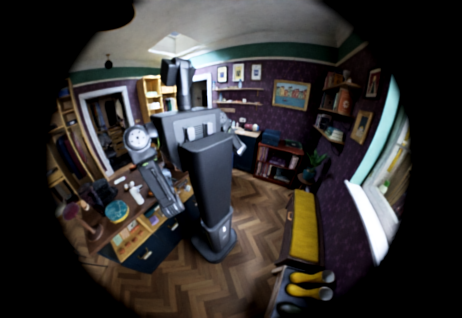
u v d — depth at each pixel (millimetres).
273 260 934
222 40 1557
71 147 924
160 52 1738
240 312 489
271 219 1428
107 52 945
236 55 1712
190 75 364
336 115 1141
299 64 1324
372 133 480
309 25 753
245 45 1537
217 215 545
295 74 1443
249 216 1492
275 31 1114
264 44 1395
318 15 515
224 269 877
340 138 924
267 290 658
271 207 1616
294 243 745
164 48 1763
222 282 755
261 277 785
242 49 1602
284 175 2027
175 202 399
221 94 2192
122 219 487
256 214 1518
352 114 764
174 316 395
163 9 580
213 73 2111
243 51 1617
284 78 1566
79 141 1258
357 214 482
